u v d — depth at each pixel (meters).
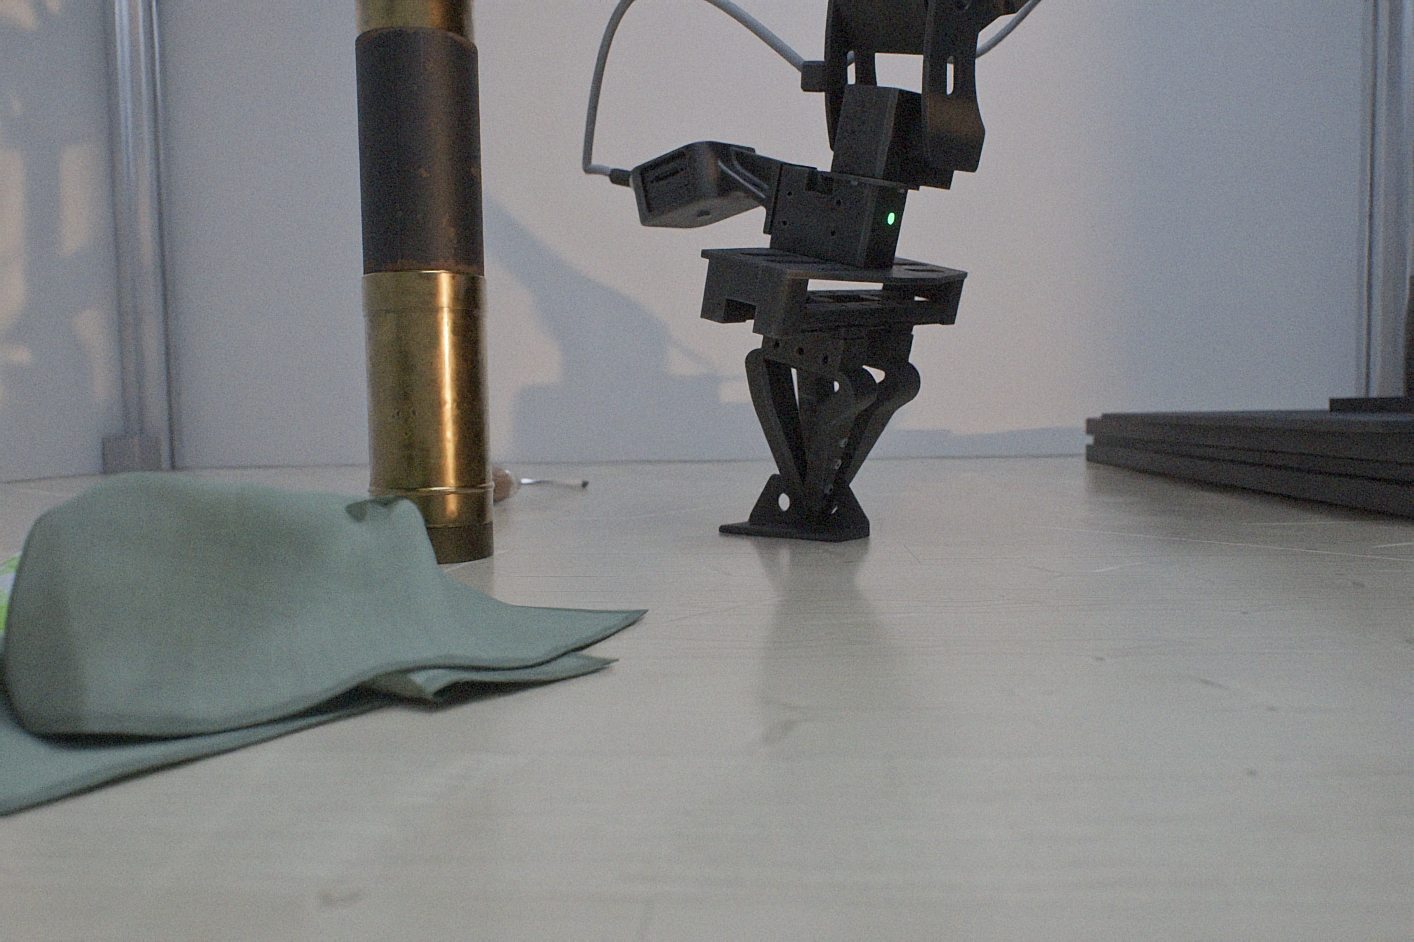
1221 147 1.035
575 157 1.079
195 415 1.124
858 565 0.367
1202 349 1.048
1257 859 0.128
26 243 0.949
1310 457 0.571
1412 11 0.980
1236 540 0.414
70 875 0.129
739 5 1.059
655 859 0.131
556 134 1.079
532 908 0.119
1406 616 0.267
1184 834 0.136
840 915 0.116
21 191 0.944
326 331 1.109
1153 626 0.260
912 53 0.400
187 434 1.126
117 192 1.074
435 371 0.381
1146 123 1.039
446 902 0.120
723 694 0.205
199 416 1.124
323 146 1.097
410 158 0.375
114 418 1.073
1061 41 1.039
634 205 1.078
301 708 0.188
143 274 1.077
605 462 1.092
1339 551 0.380
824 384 0.468
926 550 0.401
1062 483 0.713
